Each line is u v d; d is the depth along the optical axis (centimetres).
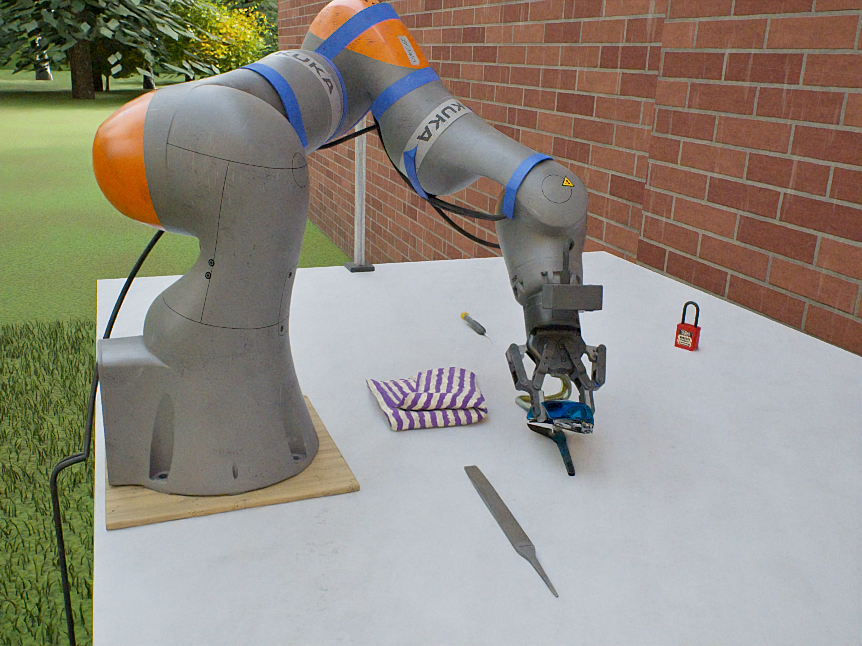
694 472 104.0
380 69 117.0
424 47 402.8
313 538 86.8
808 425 119.0
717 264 208.5
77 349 383.9
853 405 126.7
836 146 170.5
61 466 96.7
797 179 181.2
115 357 92.0
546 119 289.2
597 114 257.3
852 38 164.8
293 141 89.2
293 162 88.2
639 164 237.7
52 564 226.5
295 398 99.6
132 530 87.0
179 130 84.1
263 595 77.4
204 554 83.4
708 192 209.8
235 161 84.1
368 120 508.0
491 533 88.9
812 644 73.6
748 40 192.5
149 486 93.4
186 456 92.1
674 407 123.5
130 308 160.3
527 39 298.6
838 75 168.7
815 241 177.6
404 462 103.7
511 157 111.6
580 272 112.5
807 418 121.4
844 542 89.7
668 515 93.8
